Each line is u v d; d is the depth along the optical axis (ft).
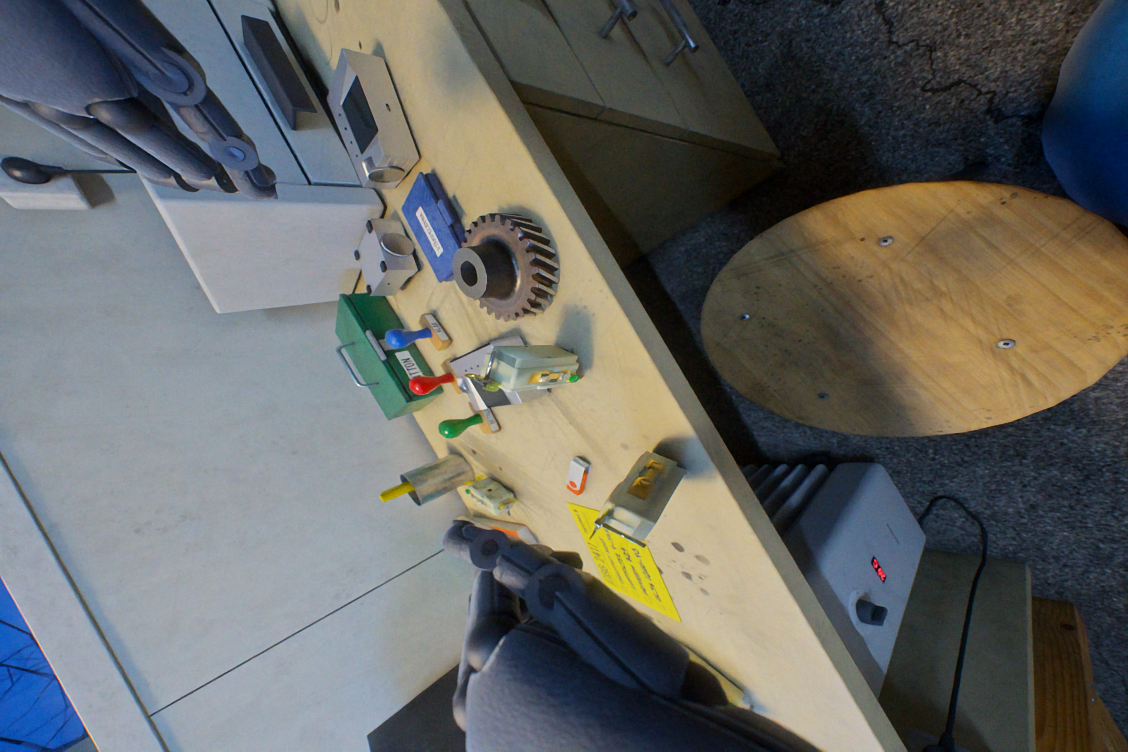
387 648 2.074
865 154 2.135
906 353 1.187
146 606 1.671
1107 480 1.990
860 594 1.828
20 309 1.760
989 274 0.994
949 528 2.596
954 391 1.140
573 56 1.270
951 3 1.731
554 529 1.629
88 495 1.686
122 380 1.863
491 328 1.307
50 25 0.402
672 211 2.521
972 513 2.468
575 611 0.379
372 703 1.967
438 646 2.203
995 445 2.250
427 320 1.560
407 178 1.294
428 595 2.260
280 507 2.027
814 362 1.389
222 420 2.017
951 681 1.859
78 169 2.038
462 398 1.764
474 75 0.882
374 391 2.151
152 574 1.711
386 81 1.101
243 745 1.689
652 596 1.269
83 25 0.418
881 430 1.321
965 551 2.584
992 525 2.419
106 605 1.614
